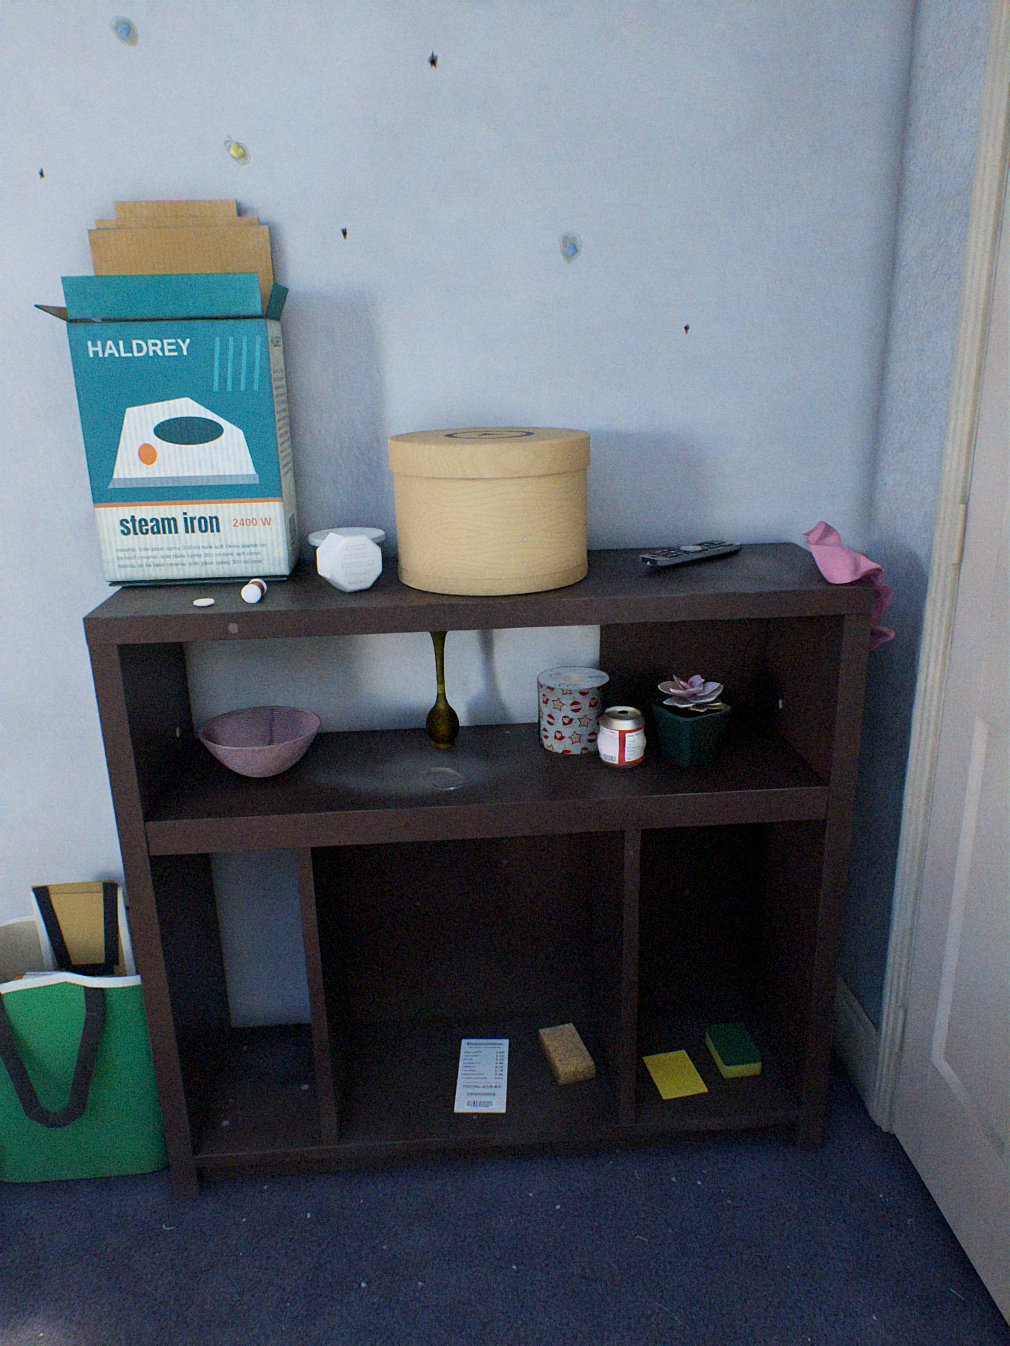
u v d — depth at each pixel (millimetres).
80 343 1265
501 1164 1545
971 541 1268
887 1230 1415
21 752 1582
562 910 1723
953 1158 1386
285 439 1389
